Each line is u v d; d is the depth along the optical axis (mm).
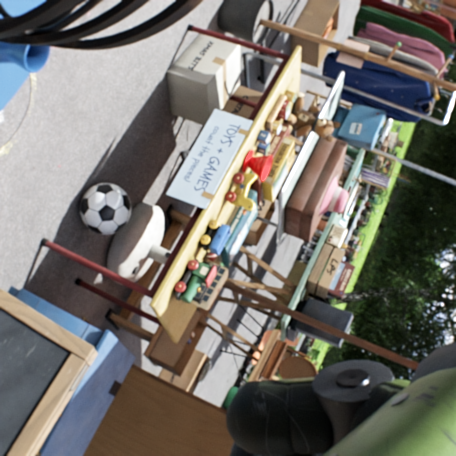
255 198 2598
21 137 1864
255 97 3499
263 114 2387
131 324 3137
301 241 9697
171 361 3016
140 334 3173
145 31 332
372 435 51
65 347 1138
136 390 2932
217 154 2300
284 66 2531
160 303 2110
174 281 2163
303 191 3217
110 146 2472
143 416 2872
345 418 92
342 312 4729
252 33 2884
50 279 2429
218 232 2261
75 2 246
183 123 3116
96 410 2202
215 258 2407
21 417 1062
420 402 52
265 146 2487
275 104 2481
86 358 1137
